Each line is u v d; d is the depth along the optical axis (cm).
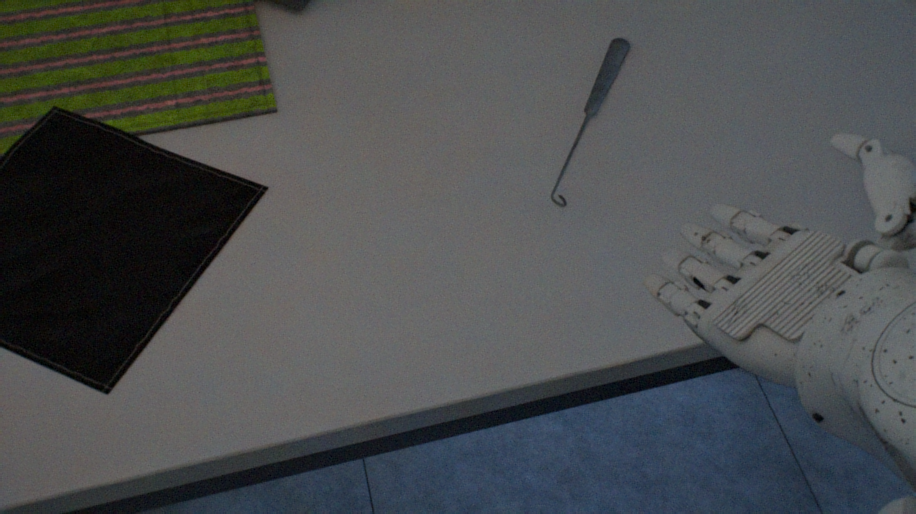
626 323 70.7
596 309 71.4
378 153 80.8
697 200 78.2
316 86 85.7
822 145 82.3
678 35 90.9
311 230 75.6
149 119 82.2
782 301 47.1
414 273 73.2
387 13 92.1
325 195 77.8
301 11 92.1
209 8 91.4
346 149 81.0
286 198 77.6
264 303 71.2
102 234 74.8
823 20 92.7
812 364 41.0
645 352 69.2
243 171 79.3
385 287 72.3
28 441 64.1
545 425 145.4
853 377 37.4
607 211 77.3
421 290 72.2
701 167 80.5
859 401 37.0
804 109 85.0
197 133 81.9
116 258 73.4
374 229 75.8
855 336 38.2
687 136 82.7
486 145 81.6
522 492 138.8
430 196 78.0
